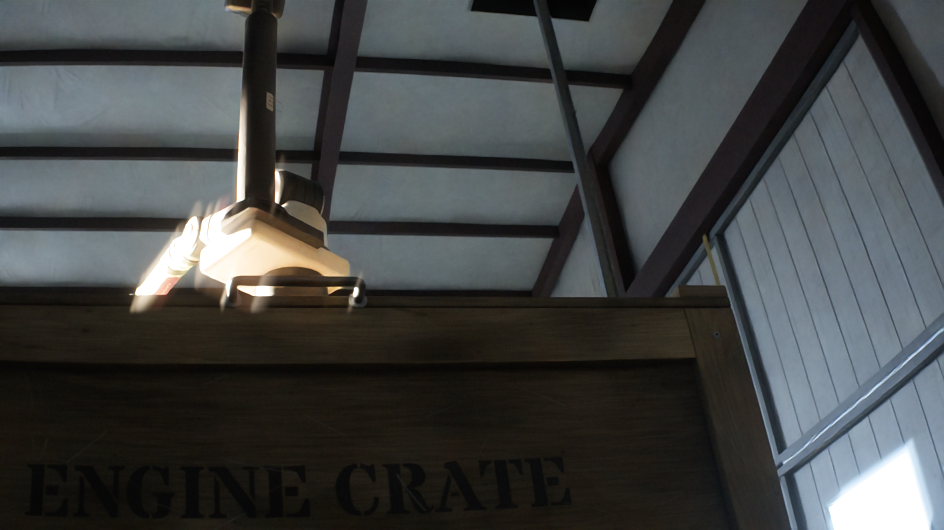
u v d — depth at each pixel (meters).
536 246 13.404
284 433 0.956
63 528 0.844
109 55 9.153
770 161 8.021
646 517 0.993
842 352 7.004
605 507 0.990
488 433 1.008
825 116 7.225
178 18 8.900
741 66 8.532
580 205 12.352
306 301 1.026
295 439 0.955
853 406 6.761
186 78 9.755
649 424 1.058
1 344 0.912
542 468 0.999
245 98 1.304
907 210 6.225
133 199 11.383
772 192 8.049
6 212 11.175
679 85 9.827
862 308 6.761
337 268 1.285
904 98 6.019
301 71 9.936
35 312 0.942
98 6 8.556
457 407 1.017
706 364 1.098
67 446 0.890
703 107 9.307
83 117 10.075
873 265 6.632
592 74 10.521
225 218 1.198
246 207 1.174
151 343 0.956
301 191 1.327
